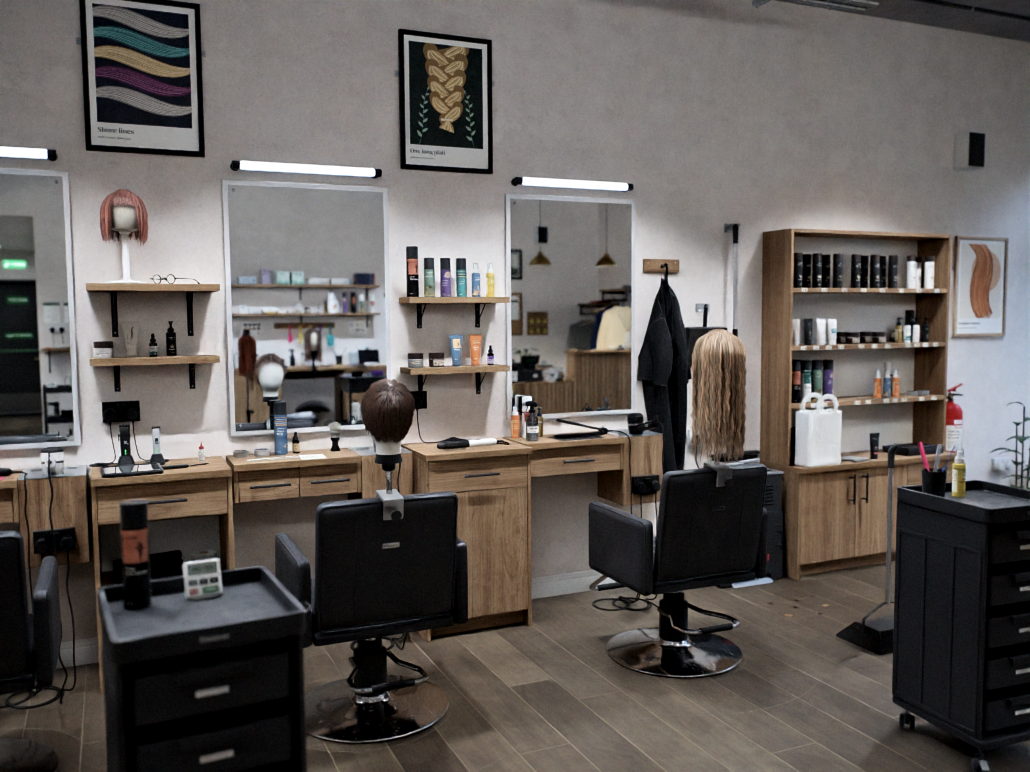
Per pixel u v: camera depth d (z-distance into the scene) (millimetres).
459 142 4386
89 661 3875
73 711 3407
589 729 3227
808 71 5214
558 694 3526
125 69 3779
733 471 3628
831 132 5311
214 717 2020
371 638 3371
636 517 3639
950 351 5820
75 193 3747
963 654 2913
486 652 3970
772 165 5157
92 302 3800
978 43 5735
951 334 5813
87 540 3606
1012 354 6052
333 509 2986
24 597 2666
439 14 4316
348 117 4176
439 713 3330
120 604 2039
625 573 3697
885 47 5432
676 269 4925
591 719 3307
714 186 5009
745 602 4628
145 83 3813
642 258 4855
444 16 4326
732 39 4991
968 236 5784
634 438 4596
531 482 4680
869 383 5551
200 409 4002
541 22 4529
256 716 2101
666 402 4845
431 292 4286
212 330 4000
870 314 5517
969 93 5733
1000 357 6008
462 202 4426
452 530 3174
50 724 3300
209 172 3950
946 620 2974
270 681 1867
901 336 5395
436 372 4252
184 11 3855
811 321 5127
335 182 4172
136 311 3870
